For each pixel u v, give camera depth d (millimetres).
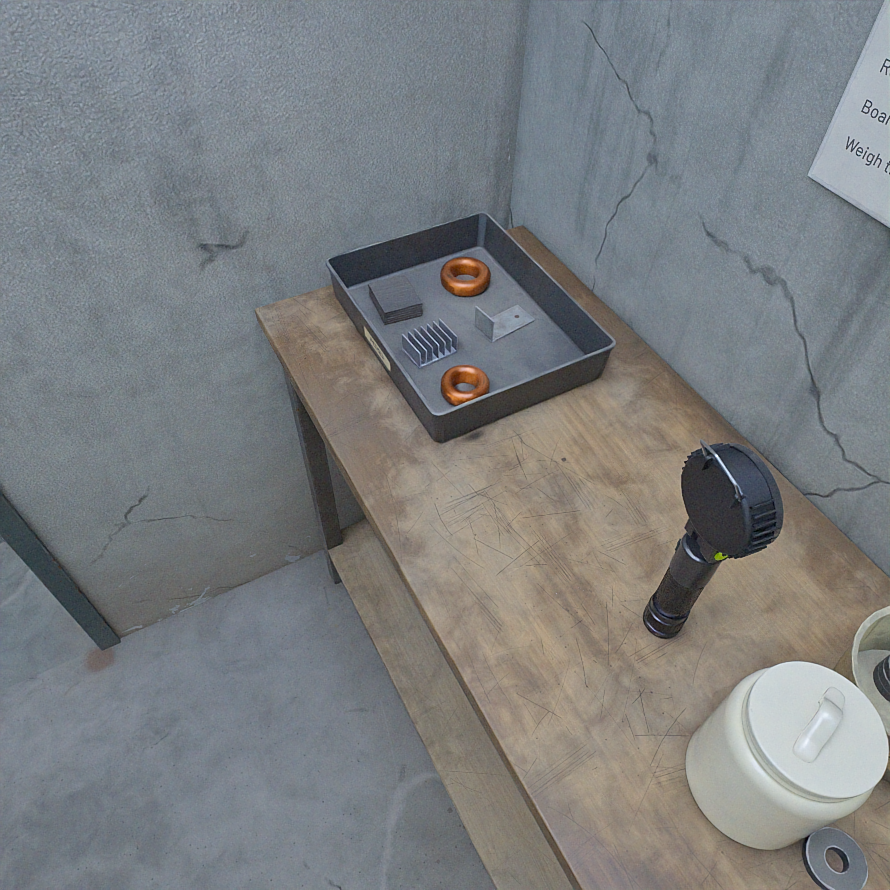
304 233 1164
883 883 659
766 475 590
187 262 1098
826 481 900
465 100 1138
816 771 566
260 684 1631
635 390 1054
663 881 657
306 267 1213
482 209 1314
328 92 1020
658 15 867
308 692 1621
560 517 909
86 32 831
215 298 1168
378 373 1067
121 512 1404
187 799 1476
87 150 919
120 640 1686
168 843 1425
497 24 1074
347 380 1057
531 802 701
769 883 657
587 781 710
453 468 956
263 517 1639
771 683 611
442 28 1037
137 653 1672
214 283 1147
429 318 1142
